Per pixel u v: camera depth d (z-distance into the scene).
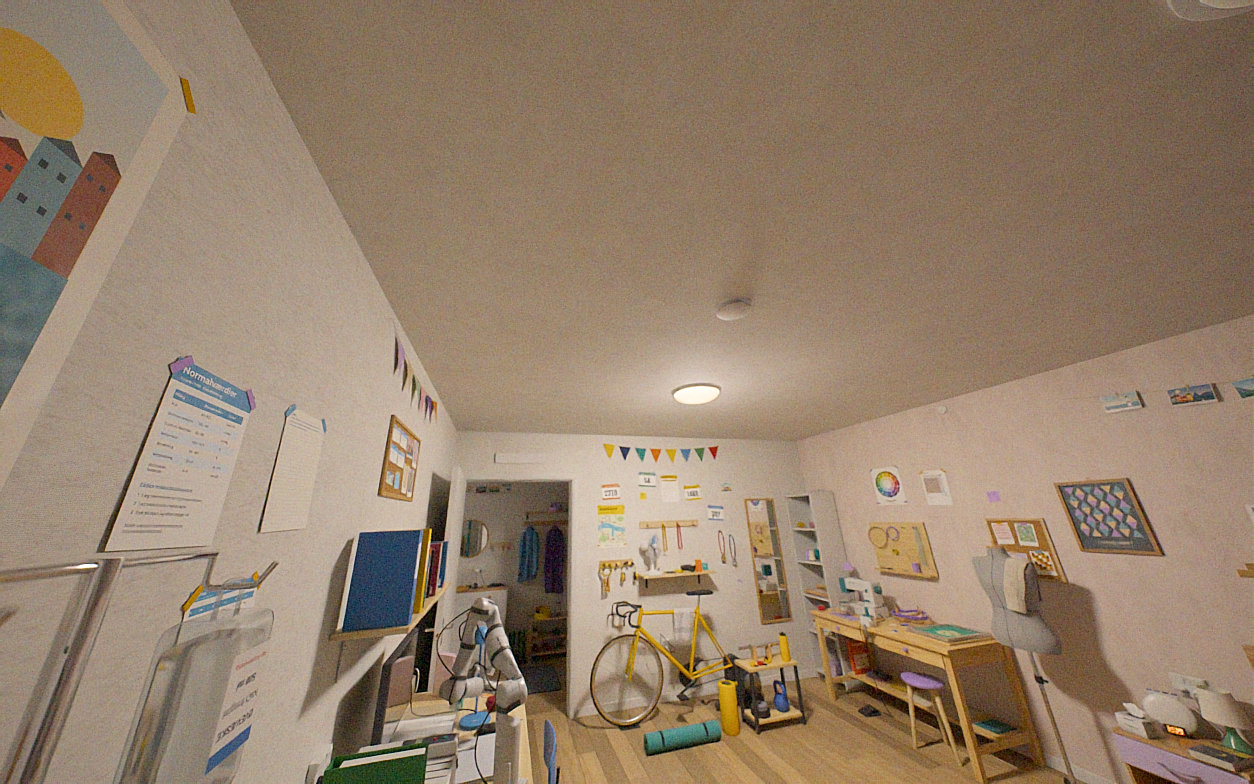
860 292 1.640
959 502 3.150
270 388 0.861
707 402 3.168
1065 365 2.577
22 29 0.406
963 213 1.217
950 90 0.857
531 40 0.745
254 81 0.751
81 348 0.482
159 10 0.553
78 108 0.461
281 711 0.990
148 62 0.541
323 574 1.175
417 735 1.745
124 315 0.531
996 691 2.842
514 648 4.983
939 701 2.724
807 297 1.665
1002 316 1.885
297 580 1.027
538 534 5.513
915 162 1.033
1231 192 1.167
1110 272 1.553
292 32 0.722
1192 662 2.050
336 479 1.222
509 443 3.981
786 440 4.936
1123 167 1.068
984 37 0.762
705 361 2.323
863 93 0.858
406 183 1.048
